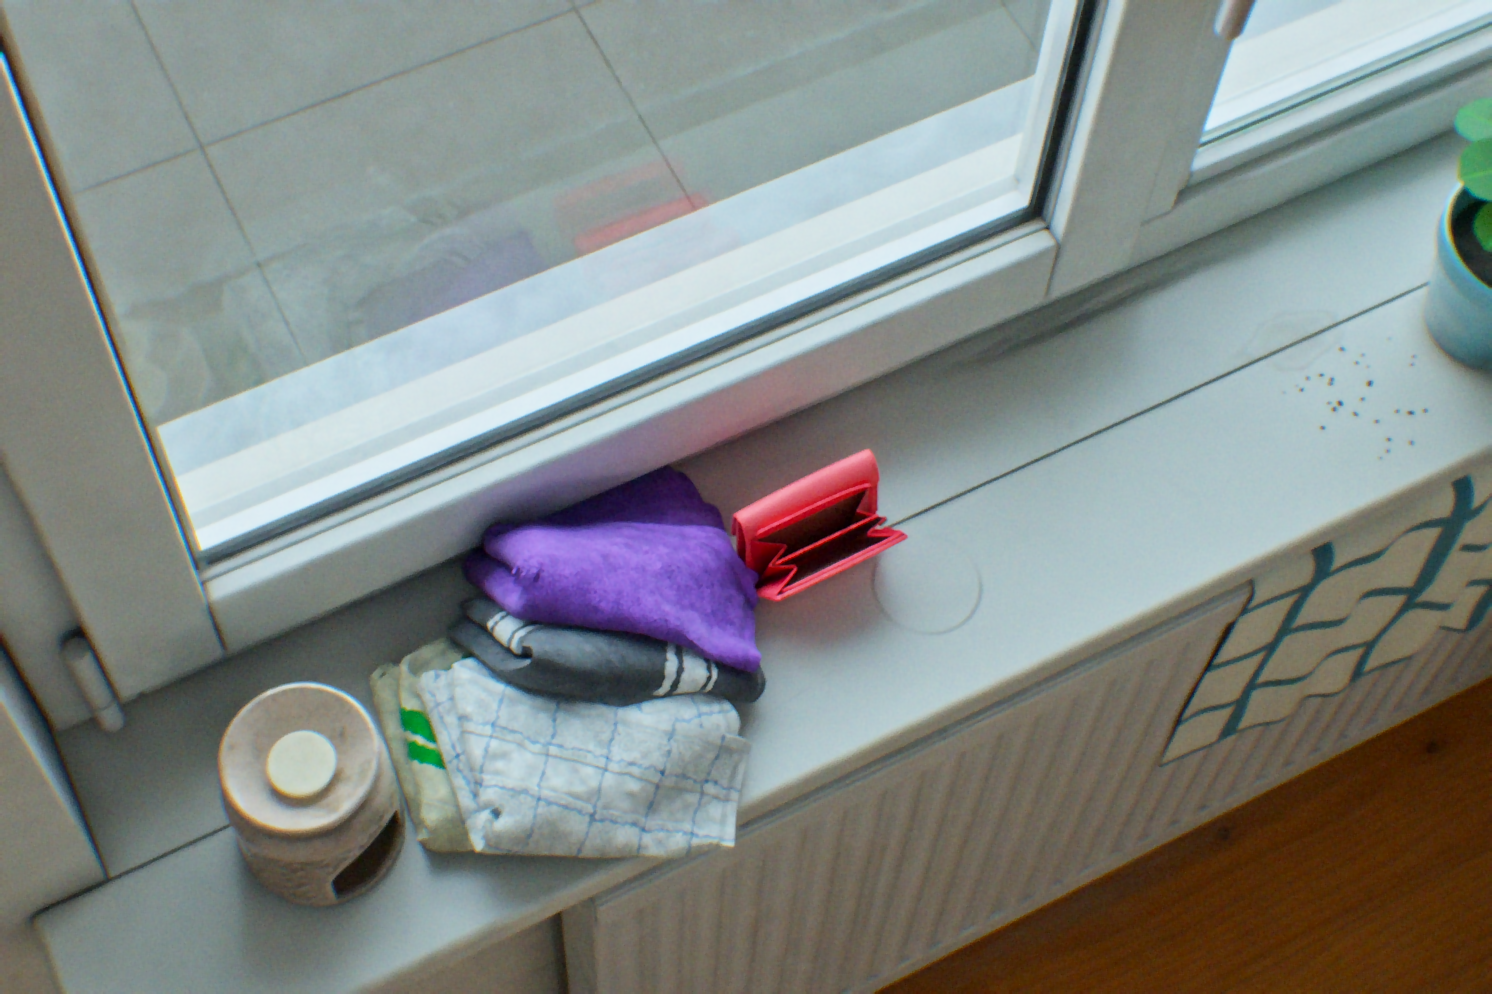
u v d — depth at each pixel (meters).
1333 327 1.639
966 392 1.596
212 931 1.386
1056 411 1.592
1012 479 1.563
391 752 1.427
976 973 2.320
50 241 1.033
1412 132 1.693
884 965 2.111
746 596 1.473
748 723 1.467
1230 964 2.336
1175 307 1.638
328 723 1.344
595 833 1.378
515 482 1.422
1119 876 2.377
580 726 1.392
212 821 1.420
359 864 1.402
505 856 1.417
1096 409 1.594
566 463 1.434
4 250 1.023
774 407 1.509
